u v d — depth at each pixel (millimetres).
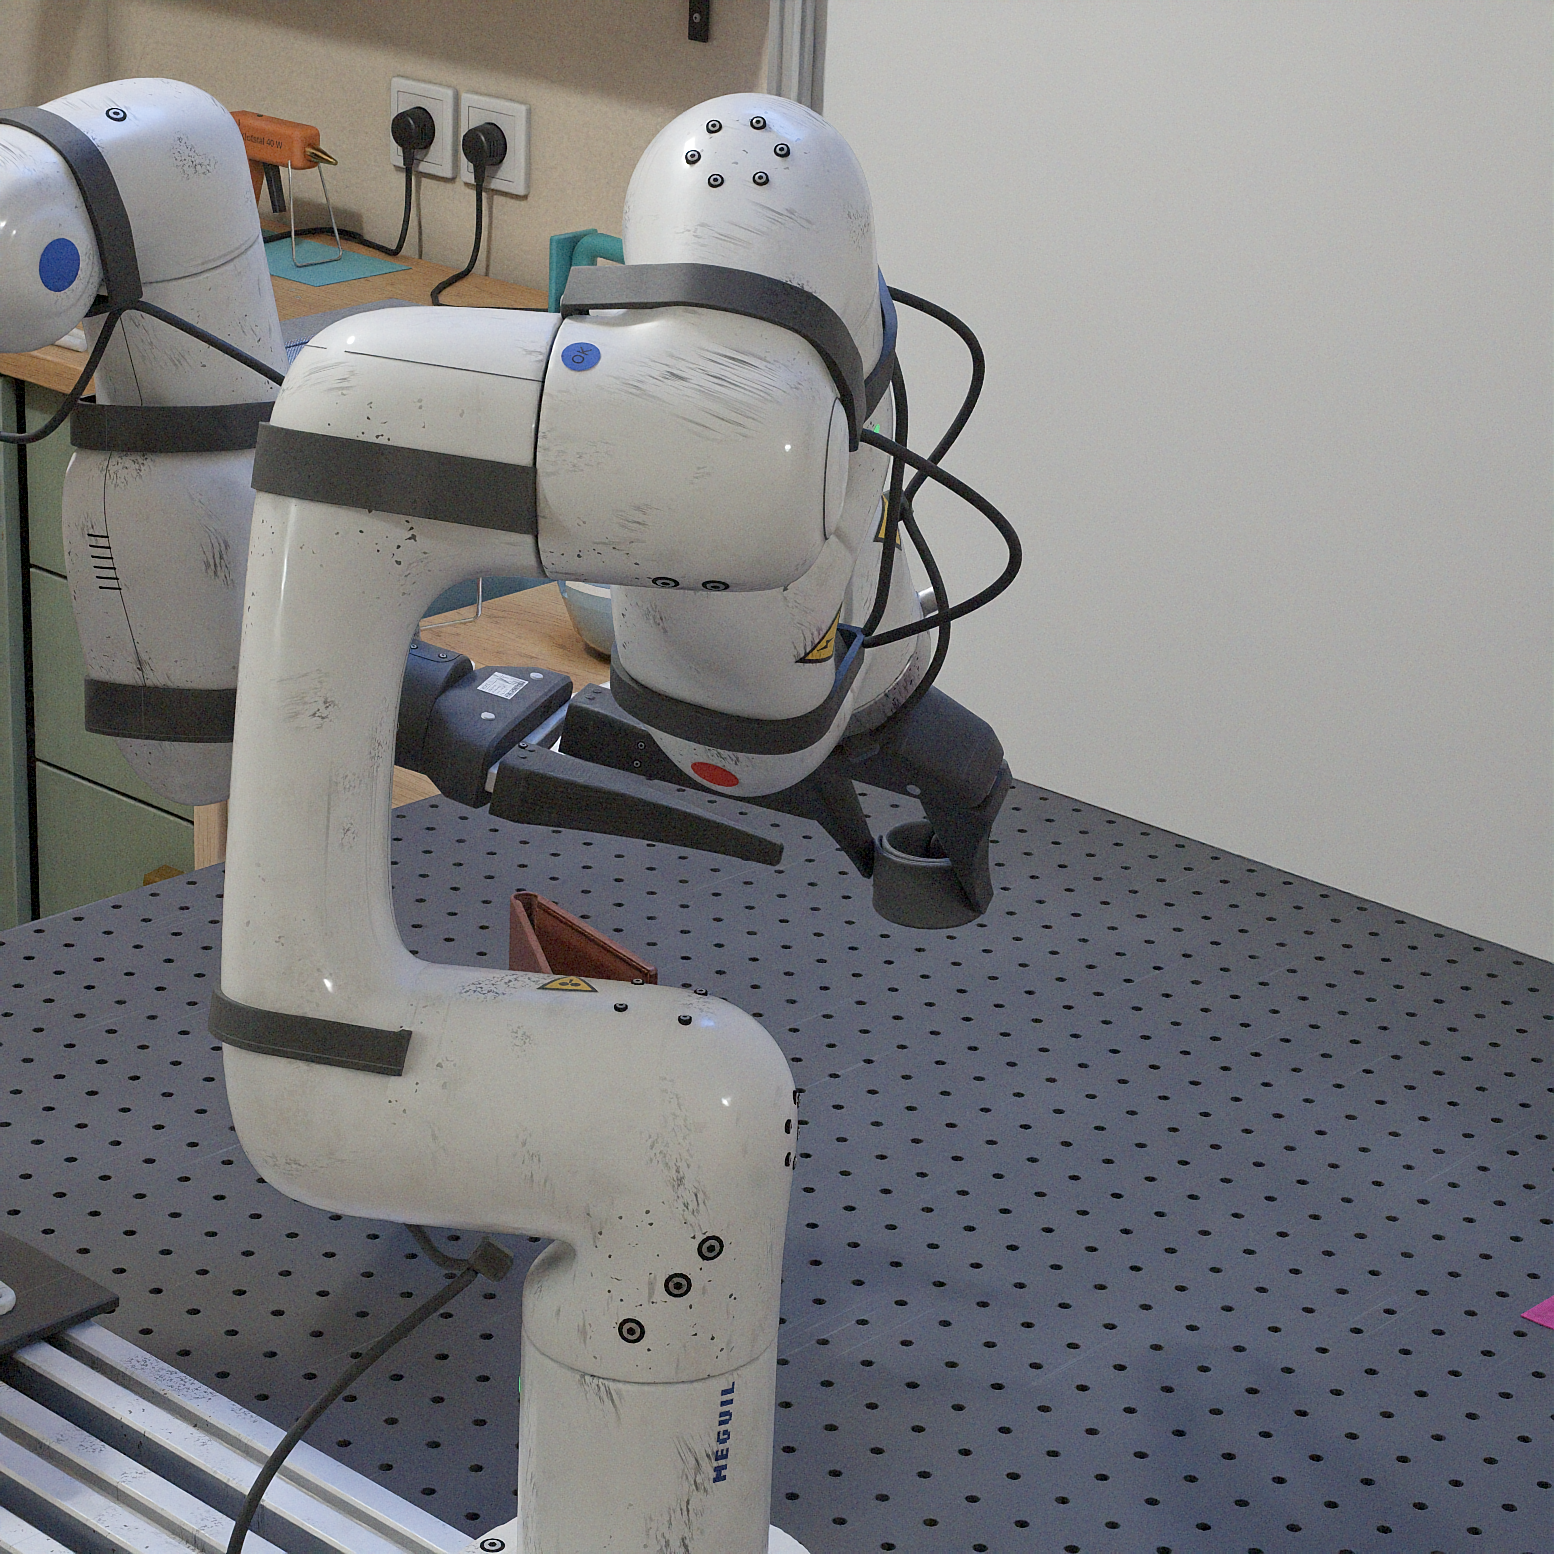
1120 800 2235
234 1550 1139
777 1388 1590
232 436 1545
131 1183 1742
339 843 1138
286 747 1126
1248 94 2058
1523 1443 1573
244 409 1549
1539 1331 1664
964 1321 1651
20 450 3836
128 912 2040
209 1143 1783
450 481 1113
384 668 1147
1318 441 2079
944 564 2287
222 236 1524
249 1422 1468
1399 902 2113
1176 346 2130
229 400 1553
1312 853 2147
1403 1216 1763
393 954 1159
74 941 2000
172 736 1568
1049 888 2125
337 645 1128
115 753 3306
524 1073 1128
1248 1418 1583
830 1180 1773
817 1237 1719
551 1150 1126
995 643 2274
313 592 1122
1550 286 1958
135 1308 1632
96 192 1468
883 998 1973
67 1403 1492
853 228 1157
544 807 1577
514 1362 1601
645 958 2009
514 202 3530
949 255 2229
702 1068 1128
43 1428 1458
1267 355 2089
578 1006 1141
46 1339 1537
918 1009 1962
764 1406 1177
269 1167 1152
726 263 1128
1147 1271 1701
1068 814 2235
